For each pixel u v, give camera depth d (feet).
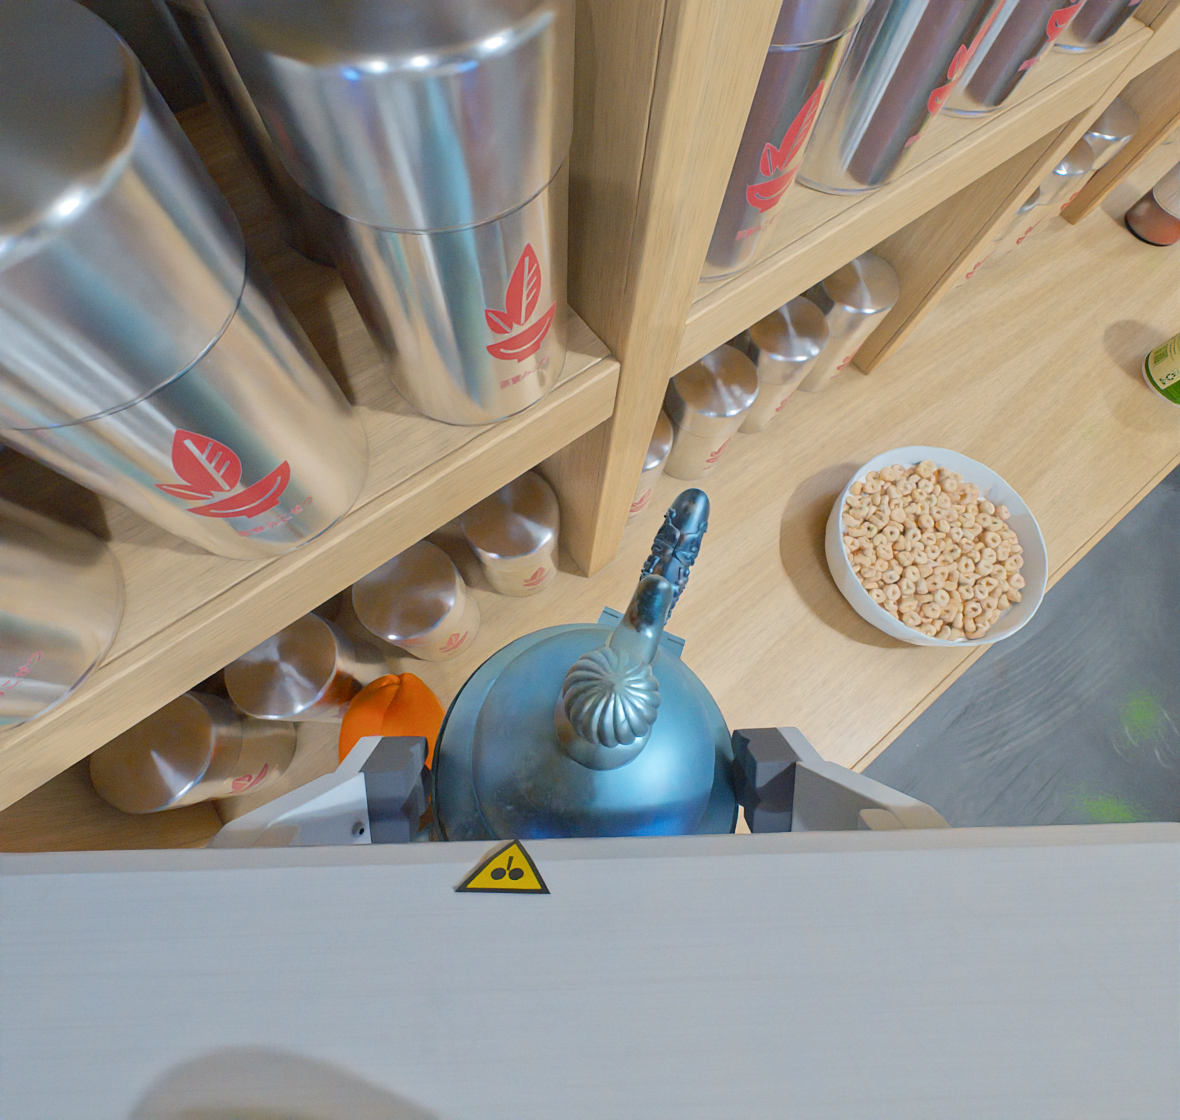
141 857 0.244
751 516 1.567
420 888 0.222
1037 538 1.414
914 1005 0.174
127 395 0.308
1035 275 1.916
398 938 0.200
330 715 1.166
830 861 0.233
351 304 0.642
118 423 0.323
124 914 0.212
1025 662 3.900
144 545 0.538
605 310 0.600
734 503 1.577
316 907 0.214
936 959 0.189
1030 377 1.773
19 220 0.231
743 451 1.634
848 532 1.461
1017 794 3.610
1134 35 0.886
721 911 0.209
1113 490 1.652
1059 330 1.841
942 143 0.781
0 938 0.202
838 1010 0.172
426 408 0.581
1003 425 1.708
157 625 0.514
